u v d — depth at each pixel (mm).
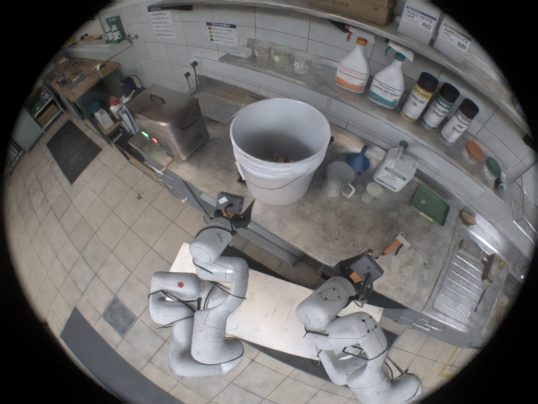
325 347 403
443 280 840
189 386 1262
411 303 805
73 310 1455
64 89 1600
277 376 1343
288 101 786
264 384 1307
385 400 289
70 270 1638
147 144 1158
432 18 315
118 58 1610
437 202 1005
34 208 1917
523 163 517
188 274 705
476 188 786
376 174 1011
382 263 891
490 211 835
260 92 1205
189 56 1193
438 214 977
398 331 1467
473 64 405
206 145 1144
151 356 1365
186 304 642
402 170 886
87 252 1734
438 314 767
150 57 1379
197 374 488
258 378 1333
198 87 1361
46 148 2354
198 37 1007
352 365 512
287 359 1410
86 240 1786
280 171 709
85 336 1348
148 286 1643
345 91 736
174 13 874
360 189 1038
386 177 980
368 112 704
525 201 605
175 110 866
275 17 715
